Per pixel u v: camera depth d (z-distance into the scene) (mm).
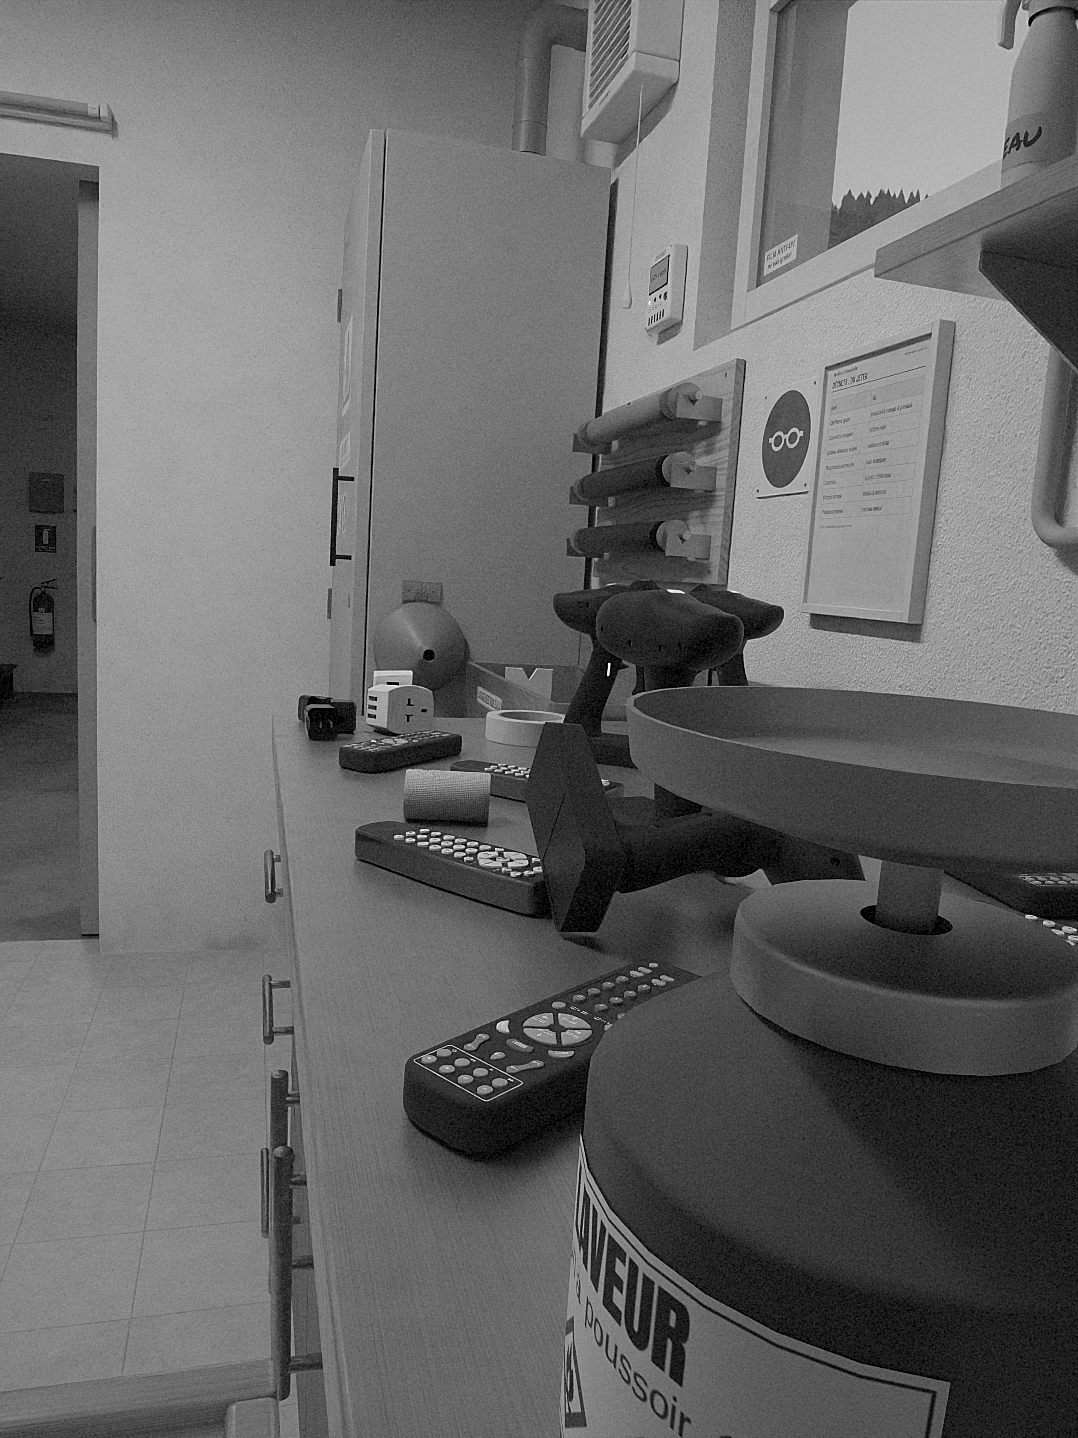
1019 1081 171
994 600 973
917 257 720
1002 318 965
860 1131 165
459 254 1960
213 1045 2246
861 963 178
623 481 1725
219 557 2626
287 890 645
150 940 2738
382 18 2516
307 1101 393
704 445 1578
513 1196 332
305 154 2521
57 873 3356
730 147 1628
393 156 1896
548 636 2138
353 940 552
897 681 1121
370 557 2010
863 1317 148
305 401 2621
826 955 181
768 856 625
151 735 2652
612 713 1498
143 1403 231
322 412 2637
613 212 2058
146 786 2670
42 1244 1556
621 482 1735
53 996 2433
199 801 2714
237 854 2766
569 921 568
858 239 1289
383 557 2016
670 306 1696
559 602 1126
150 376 2509
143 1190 1711
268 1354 1370
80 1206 1655
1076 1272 148
